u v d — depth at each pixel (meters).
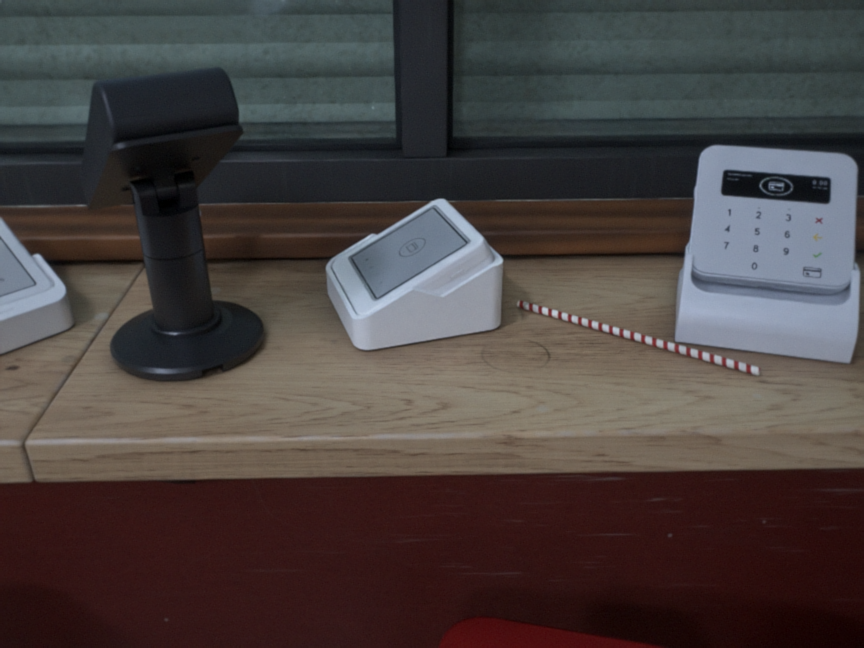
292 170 0.814
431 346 0.634
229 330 0.622
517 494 0.946
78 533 0.961
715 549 0.993
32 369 0.608
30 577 0.992
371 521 0.961
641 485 0.944
